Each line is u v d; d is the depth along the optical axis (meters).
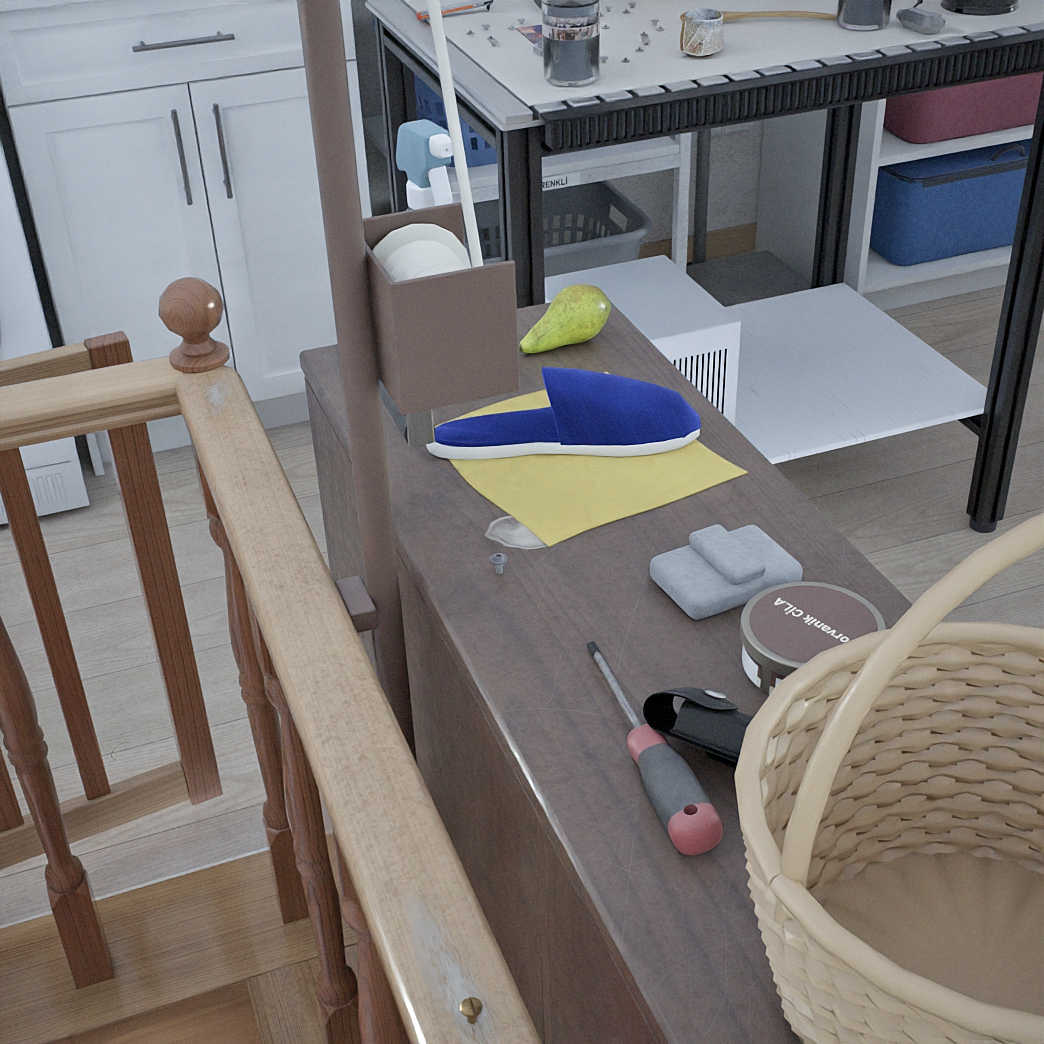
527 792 0.958
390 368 1.006
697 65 1.950
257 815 2.058
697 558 1.103
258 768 2.136
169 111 2.487
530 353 1.433
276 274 2.712
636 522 1.184
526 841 0.993
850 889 0.852
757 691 1.009
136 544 1.750
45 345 2.505
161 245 2.606
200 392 1.394
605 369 1.401
